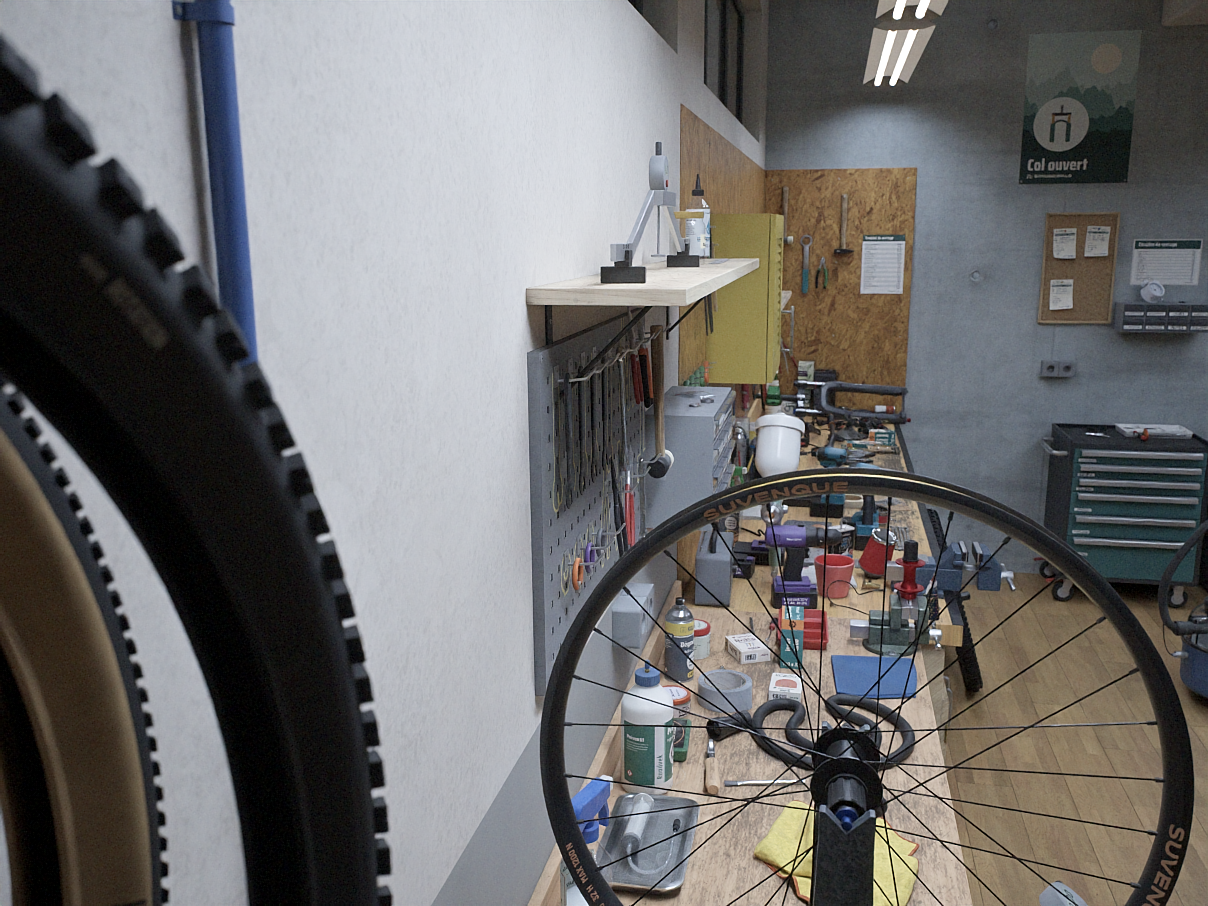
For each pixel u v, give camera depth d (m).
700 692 2.135
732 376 3.170
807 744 1.937
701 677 2.164
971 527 5.610
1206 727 3.868
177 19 0.596
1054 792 3.431
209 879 0.662
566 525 1.478
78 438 0.324
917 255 5.379
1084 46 5.022
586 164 1.582
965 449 5.532
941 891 1.536
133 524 0.353
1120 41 4.987
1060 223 5.198
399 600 0.944
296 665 0.402
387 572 0.915
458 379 1.072
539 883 1.446
